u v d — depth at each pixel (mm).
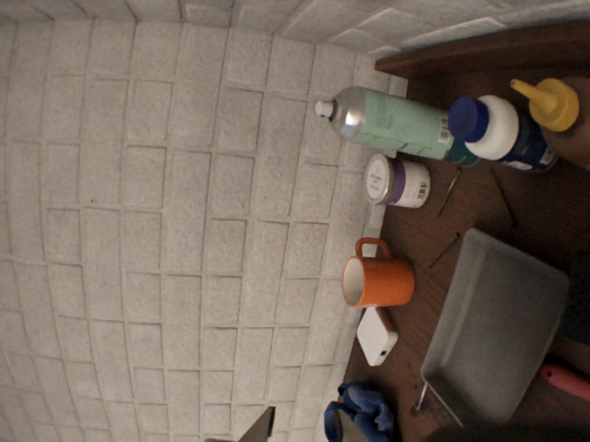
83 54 445
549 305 289
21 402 601
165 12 413
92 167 508
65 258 540
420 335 501
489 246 380
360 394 552
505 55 297
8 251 503
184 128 530
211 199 583
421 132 363
